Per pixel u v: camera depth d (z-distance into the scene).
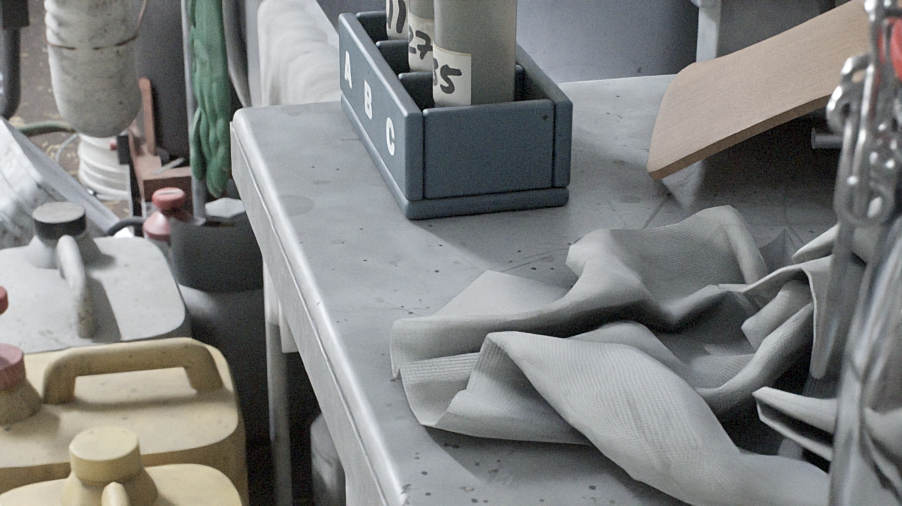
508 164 0.649
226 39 1.618
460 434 0.514
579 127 0.738
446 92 0.647
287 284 0.635
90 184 3.134
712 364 0.537
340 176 0.688
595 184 0.683
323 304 0.590
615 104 0.763
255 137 0.726
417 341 0.547
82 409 1.767
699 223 0.619
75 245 2.009
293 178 0.686
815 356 0.335
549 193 0.658
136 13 2.407
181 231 2.173
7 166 2.278
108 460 1.579
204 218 2.400
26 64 3.740
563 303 0.552
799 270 0.513
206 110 1.518
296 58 1.135
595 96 0.772
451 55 0.639
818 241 0.516
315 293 0.598
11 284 2.036
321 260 0.619
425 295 0.595
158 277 2.057
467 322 0.549
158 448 1.709
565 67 1.694
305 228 0.644
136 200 2.726
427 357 0.546
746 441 0.503
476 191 0.650
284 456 1.820
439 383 0.531
